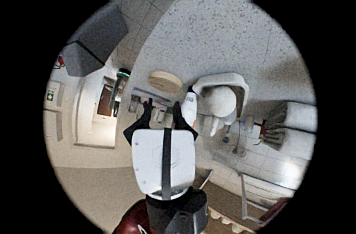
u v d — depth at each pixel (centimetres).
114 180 74.5
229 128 44.2
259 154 26.6
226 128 48.5
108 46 29.2
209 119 60.0
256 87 7.8
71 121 38.2
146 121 11.1
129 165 135.1
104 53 30.1
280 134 5.9
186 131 11.4
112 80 213.9
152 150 8.3
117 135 111.8
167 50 7.4
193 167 9.3
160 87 19.5
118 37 31.8
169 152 8.7
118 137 114.5
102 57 30.7
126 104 119.2
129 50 71.3
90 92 80.6
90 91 79.4
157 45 6.4
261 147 26.8
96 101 255.9
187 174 8.4
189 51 7.0
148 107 12.1
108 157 95.8
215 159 48.6
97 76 86.2
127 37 45.1
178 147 9.8
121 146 120.3
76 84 36.2
